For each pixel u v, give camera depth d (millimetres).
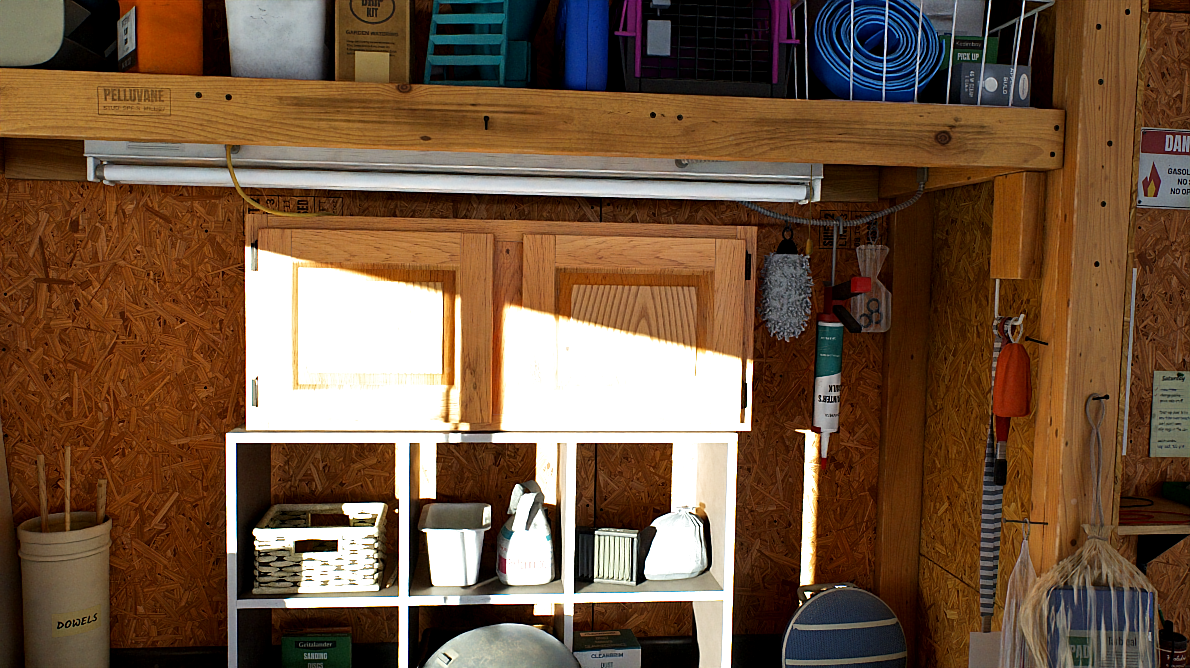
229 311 1944
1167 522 1941
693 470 2070
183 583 1972
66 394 1922
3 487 1874
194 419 1952
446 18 1395
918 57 1426
